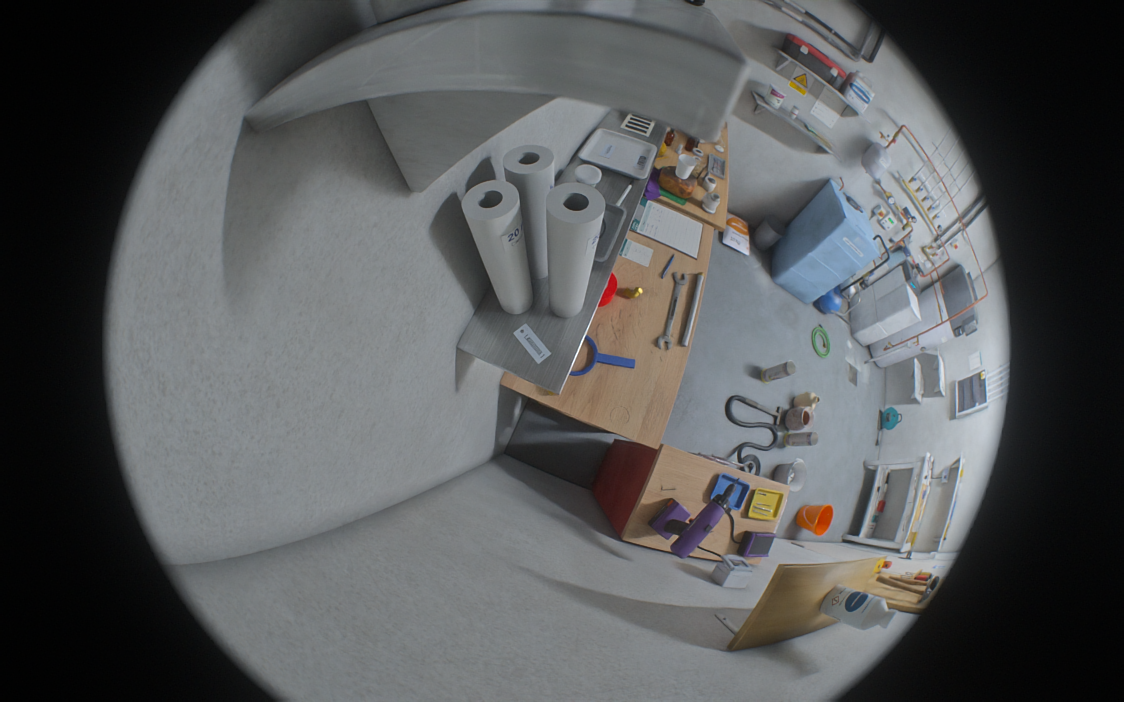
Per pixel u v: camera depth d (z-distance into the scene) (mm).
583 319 499
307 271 155
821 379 1769
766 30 555
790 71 733
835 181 1212
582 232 275
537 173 285
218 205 59
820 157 1152
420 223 265
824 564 232
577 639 241
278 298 135
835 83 494
